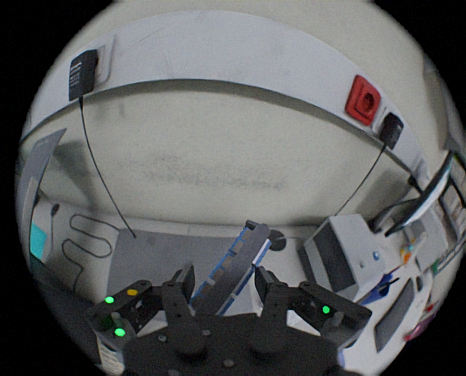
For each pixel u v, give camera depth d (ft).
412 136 0.693
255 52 0.422
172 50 0.359
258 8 0.275
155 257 0.888
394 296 0.752
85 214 0.871
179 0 0.172
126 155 0.721
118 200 0.959
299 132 0.781
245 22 0.310
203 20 0.280
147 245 0.932
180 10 0.230
